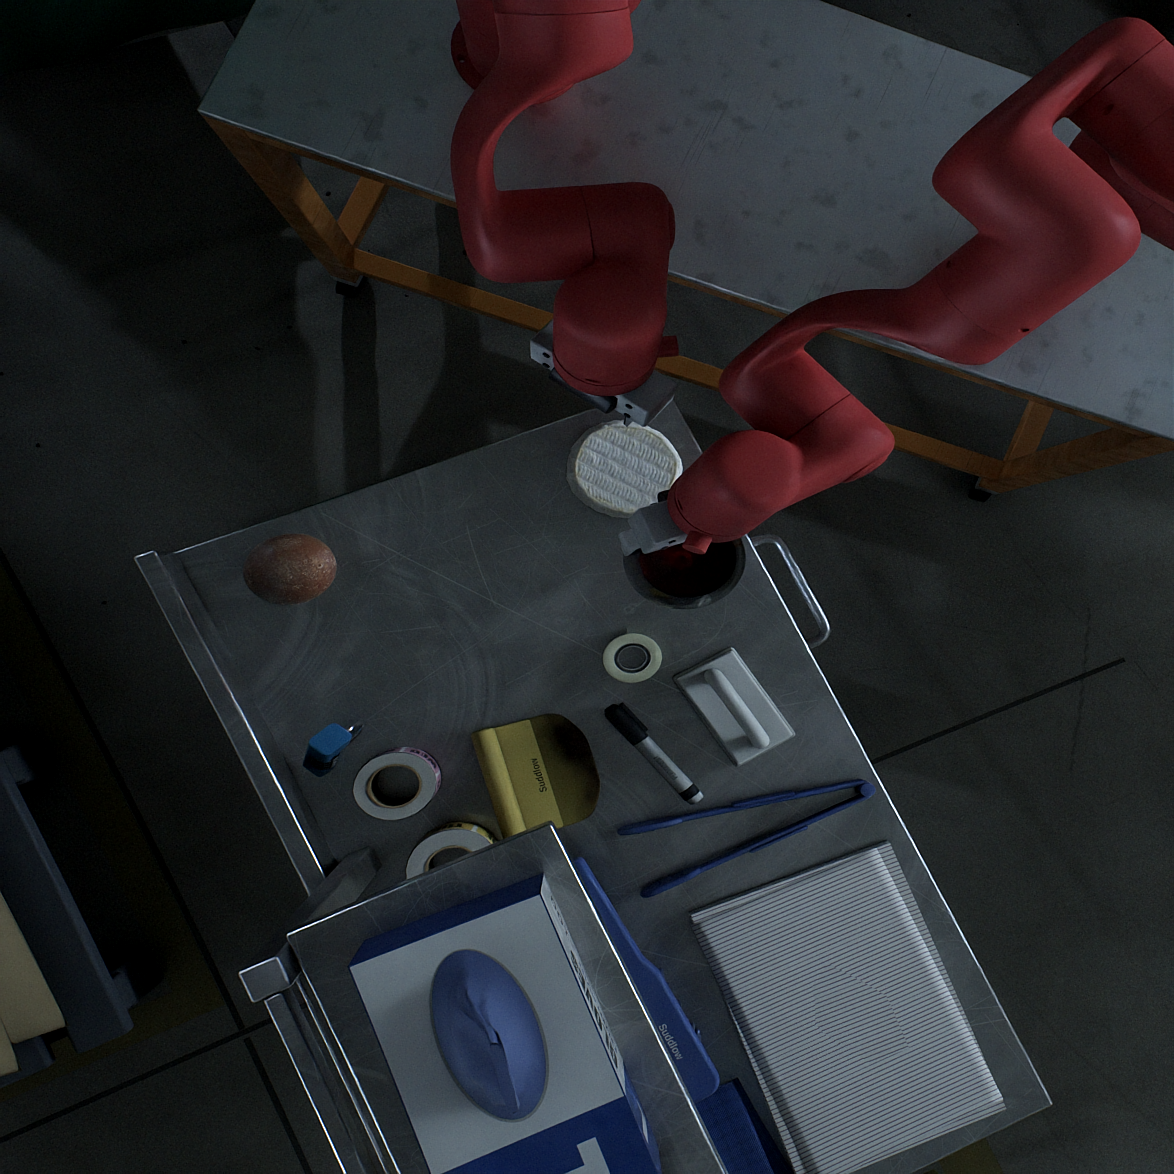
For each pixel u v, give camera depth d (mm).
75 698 2246
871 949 1520
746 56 1623
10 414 2284
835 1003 1509
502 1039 989
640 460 1523
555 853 1097
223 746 2266
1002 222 1032
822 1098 1496
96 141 2354
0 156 2331
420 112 1563
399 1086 994
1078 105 1064
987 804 2420
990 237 1051
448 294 2194
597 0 1003
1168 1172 2389
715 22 1622
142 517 2291
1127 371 1640
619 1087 1013
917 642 2438
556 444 1551
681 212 1590
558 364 1146
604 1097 1011
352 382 2361
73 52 2107
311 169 2395
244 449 2325
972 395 2506
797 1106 1491
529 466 1544
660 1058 1091
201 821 2250
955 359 1091
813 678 1559
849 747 1555
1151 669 2489
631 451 1523
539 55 1010
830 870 1524
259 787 1403
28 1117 2175
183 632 1411
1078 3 2623
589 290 1054
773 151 1614
